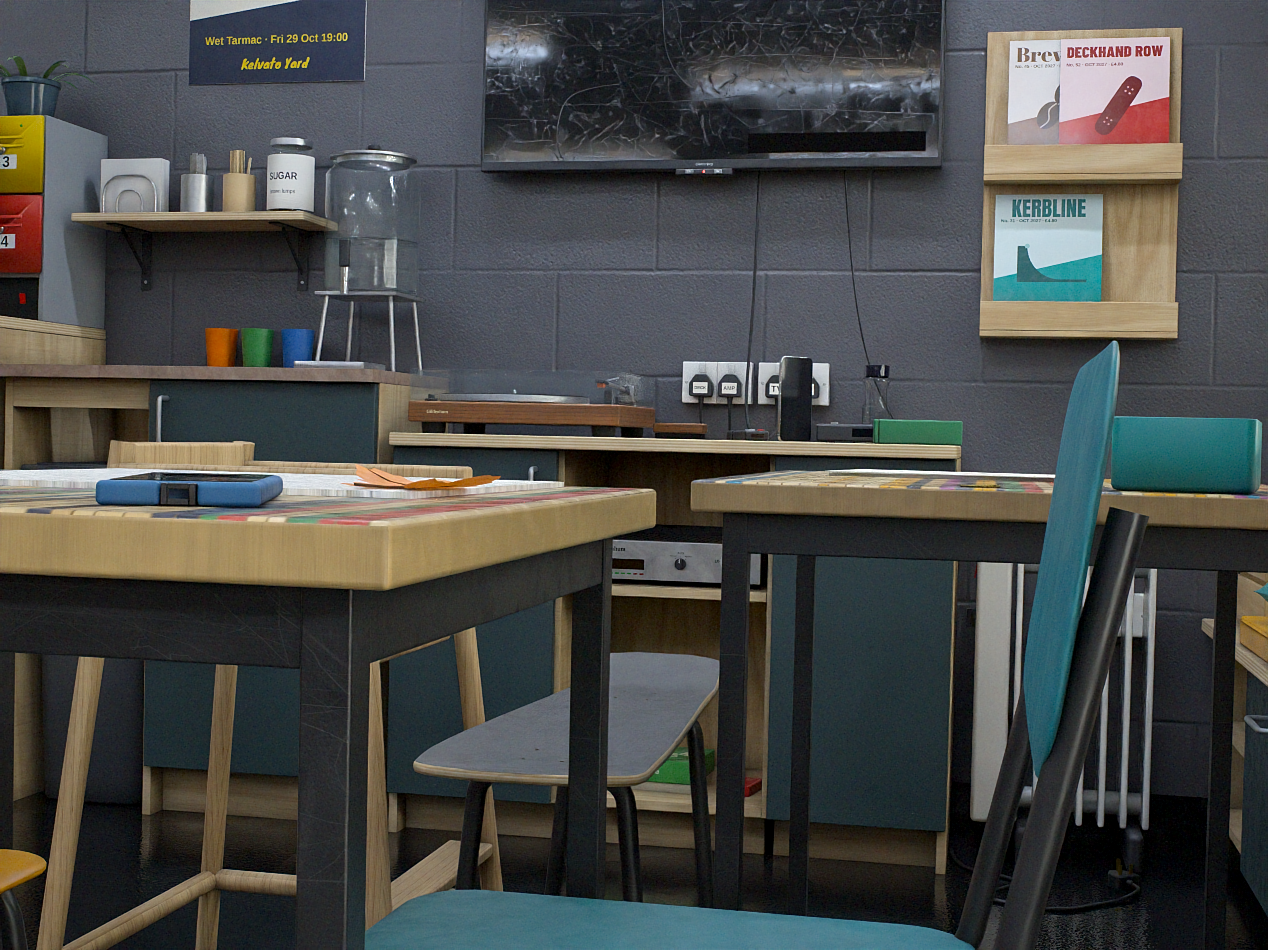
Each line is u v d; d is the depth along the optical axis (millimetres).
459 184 3621
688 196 3516
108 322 3802
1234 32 3282
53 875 1966
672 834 3178
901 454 2987
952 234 3403
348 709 744
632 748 1804
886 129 3353
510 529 887
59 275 3612
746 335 3495
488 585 953
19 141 3542
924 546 1570
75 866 2932
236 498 805
